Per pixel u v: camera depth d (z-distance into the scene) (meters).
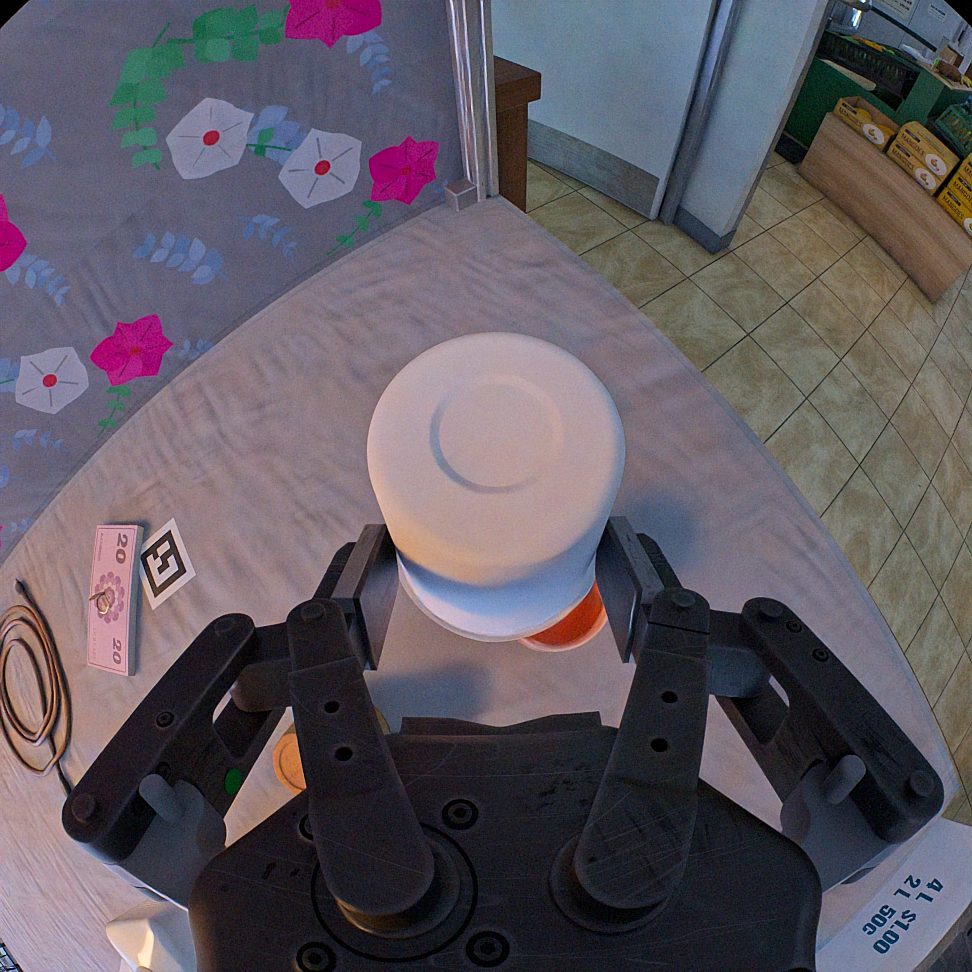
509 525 0.085
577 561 0.104
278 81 0.243
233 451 0.406
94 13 0.091
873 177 1.317
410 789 0.054
